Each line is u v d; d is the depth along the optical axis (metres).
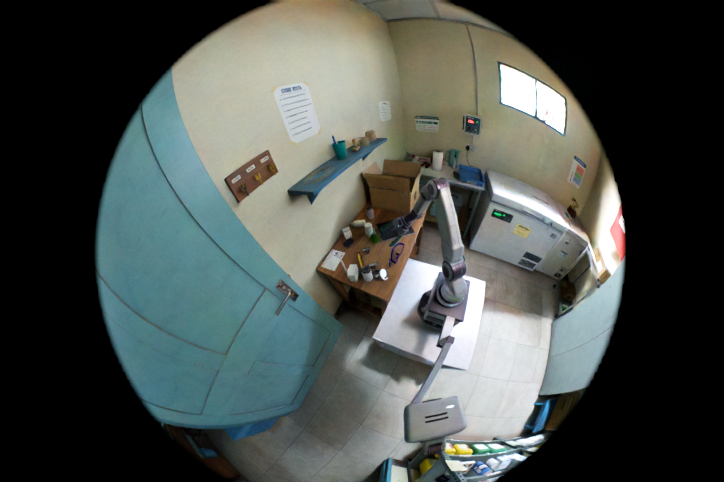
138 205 0.098
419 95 1.199
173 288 0.235
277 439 0.695
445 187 0.445
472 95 0.874
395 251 0.981
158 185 0.145
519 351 0.867
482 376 0.885
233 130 0.334
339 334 1.411
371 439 0.731
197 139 0.237
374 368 1.187
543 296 1.069
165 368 0.136
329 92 0.587
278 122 0.469
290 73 0.360
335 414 0.934
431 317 0.633
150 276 0.160
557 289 1.006
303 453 0.606
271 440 0.669
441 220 0.495
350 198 1.132
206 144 0.275
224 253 0.396
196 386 0.237
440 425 0.112
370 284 0.873
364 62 0.630
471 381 0.894
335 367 1.236
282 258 0.752
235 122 0.324
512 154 1.095
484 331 1.145
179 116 0.106
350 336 1.412
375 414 0.903
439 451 0.080
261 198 0.556
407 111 1.441
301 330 0.867
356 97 0.767
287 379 0.800
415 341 0.698
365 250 0.975
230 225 0.390
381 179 1.027
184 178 0.212
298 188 0.633
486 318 1.215
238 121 0.331
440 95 1.081
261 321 0.573
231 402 0.373
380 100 1.001
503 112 0.797
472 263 1.628
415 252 1.693
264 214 0.593
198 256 0.312
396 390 1.024
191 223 0.274
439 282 0.651
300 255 0.863
